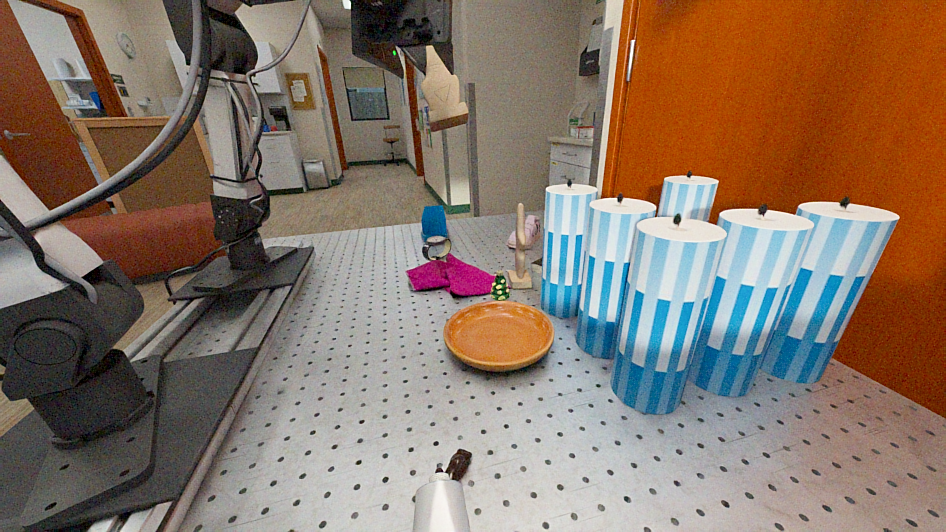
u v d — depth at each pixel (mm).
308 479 321
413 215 3875
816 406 378
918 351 461
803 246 321
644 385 365
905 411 368
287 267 674
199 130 3139
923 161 433
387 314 587
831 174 523
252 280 624
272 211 4282
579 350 481
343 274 747
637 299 342
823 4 503
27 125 2769
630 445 342
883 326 491
